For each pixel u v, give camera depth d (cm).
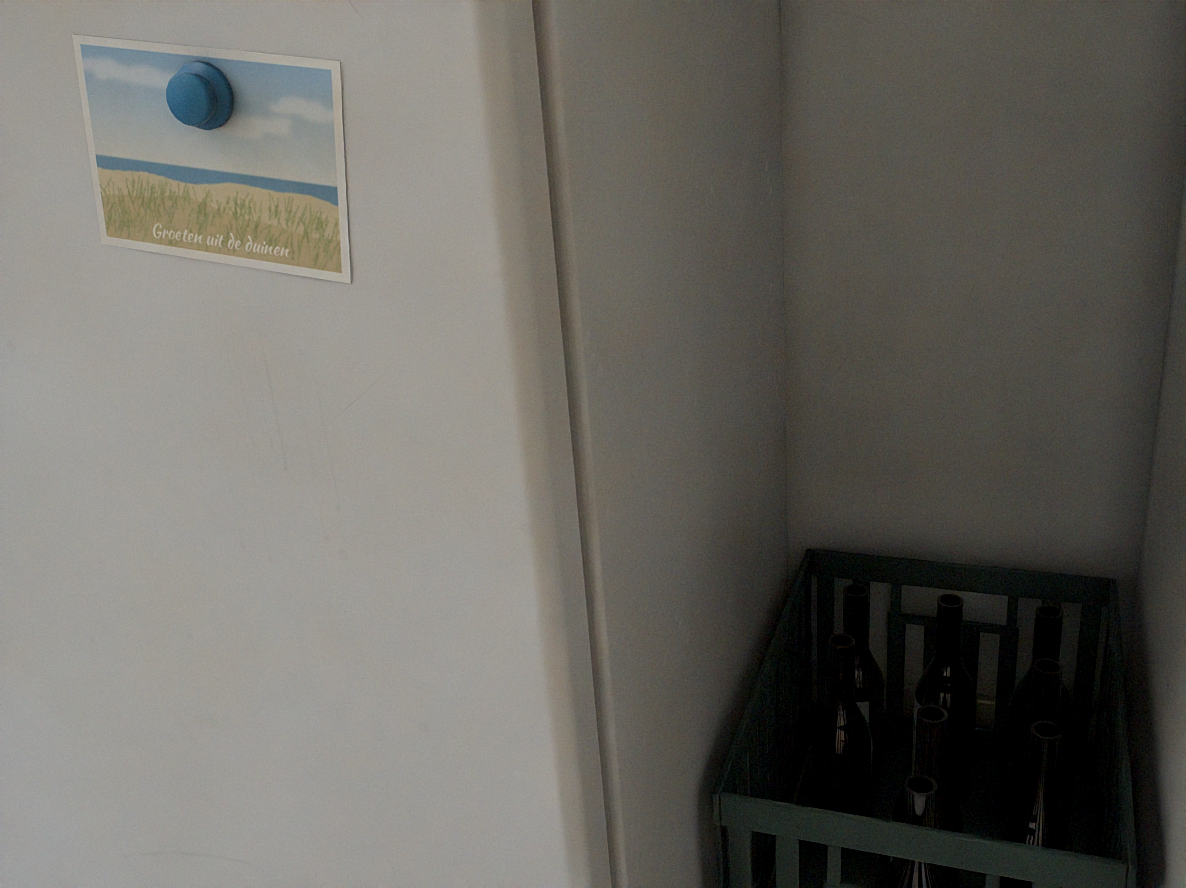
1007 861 85.8
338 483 64.3
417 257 57.1
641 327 73.0
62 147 61.6
